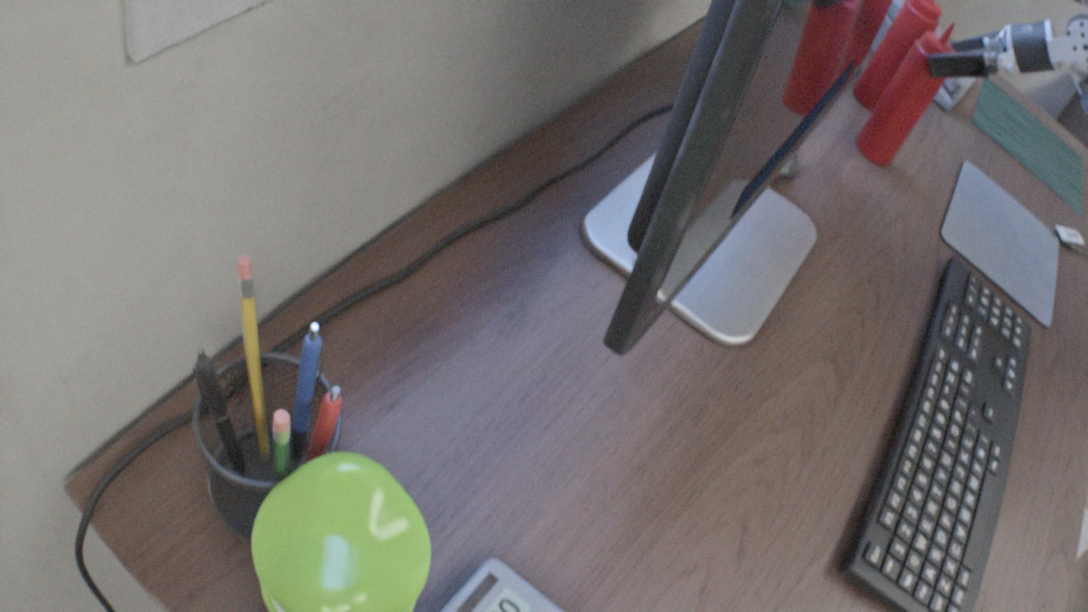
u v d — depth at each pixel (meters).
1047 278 0.852
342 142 0.514
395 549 0.343
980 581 0.535
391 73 0.510
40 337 0.360
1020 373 0.708
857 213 0.812
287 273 0.559
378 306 0.579
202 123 0.383
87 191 0.336
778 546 0.532
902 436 0.604
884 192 0.855
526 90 0.713
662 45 0.968
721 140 0.350
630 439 0.562
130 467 0.448
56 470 0.434
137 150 0.351
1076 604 1.417
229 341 0.544
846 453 0.601
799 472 0.578
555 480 0.526
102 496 0.430
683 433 0.576
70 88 0.288
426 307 0.590
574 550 0.496
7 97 0.259
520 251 0.649
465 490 0.505
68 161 0.313
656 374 0.604
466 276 0.618
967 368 0.683
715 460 0.567
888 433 0.625
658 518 0.526
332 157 0.515
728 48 0.318
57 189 0.316
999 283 0.808
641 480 0.542
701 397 0.601
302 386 0.410
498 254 0.641
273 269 0.539
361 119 0.516
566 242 0.668
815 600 0.510
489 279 0.622
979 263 0.820
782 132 0.506
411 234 0.631
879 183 0.864
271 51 0.394
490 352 0.579
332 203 0.553
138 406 0.484
